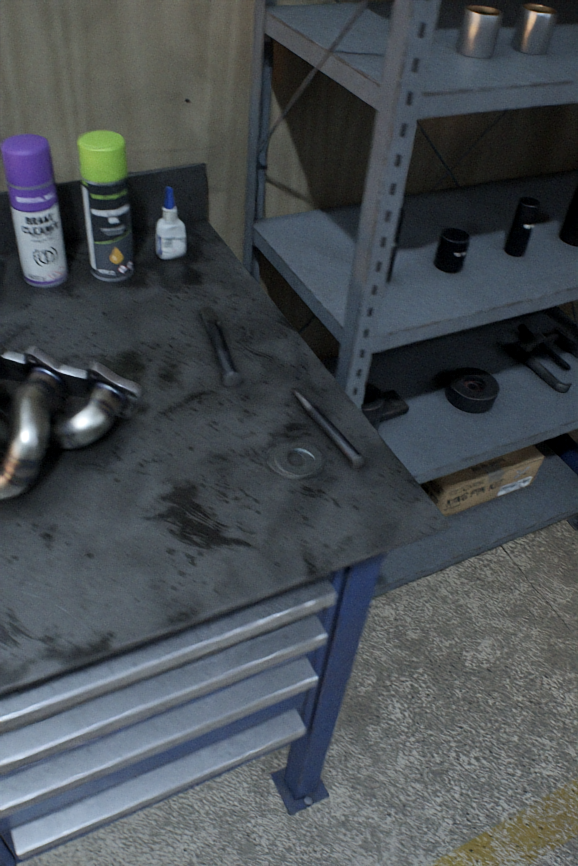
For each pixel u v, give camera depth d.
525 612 1.800
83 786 0.961
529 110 1.490
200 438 0.887
